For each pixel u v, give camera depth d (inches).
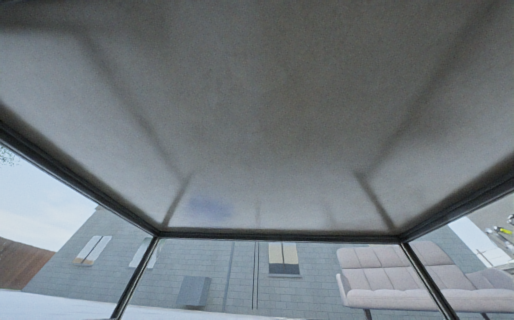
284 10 9.43
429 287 29.30
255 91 13.17
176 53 11.32
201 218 34.05
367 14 9.39
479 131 15.03
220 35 10.45
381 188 22.80
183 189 25.40
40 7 9.55
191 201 28.37
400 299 42.69
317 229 35.80
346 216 30.16
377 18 9.50
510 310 34.05
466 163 18.31
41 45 11.12
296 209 28.85
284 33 10.25
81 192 24.76
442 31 9.77
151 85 13.11
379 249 65.16
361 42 10.42
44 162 19.87
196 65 11.87
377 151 17.54
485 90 12.23
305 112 14.41
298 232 37.78
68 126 16.71
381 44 10.44
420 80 11.96
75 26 10.26
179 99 13.96
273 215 31.21
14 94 14.08
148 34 10.52
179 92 13.48
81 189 24.03
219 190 25.12
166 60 11.68
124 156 20.00
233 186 24.07
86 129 16.93
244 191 25.01
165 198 27.99
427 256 56.85
